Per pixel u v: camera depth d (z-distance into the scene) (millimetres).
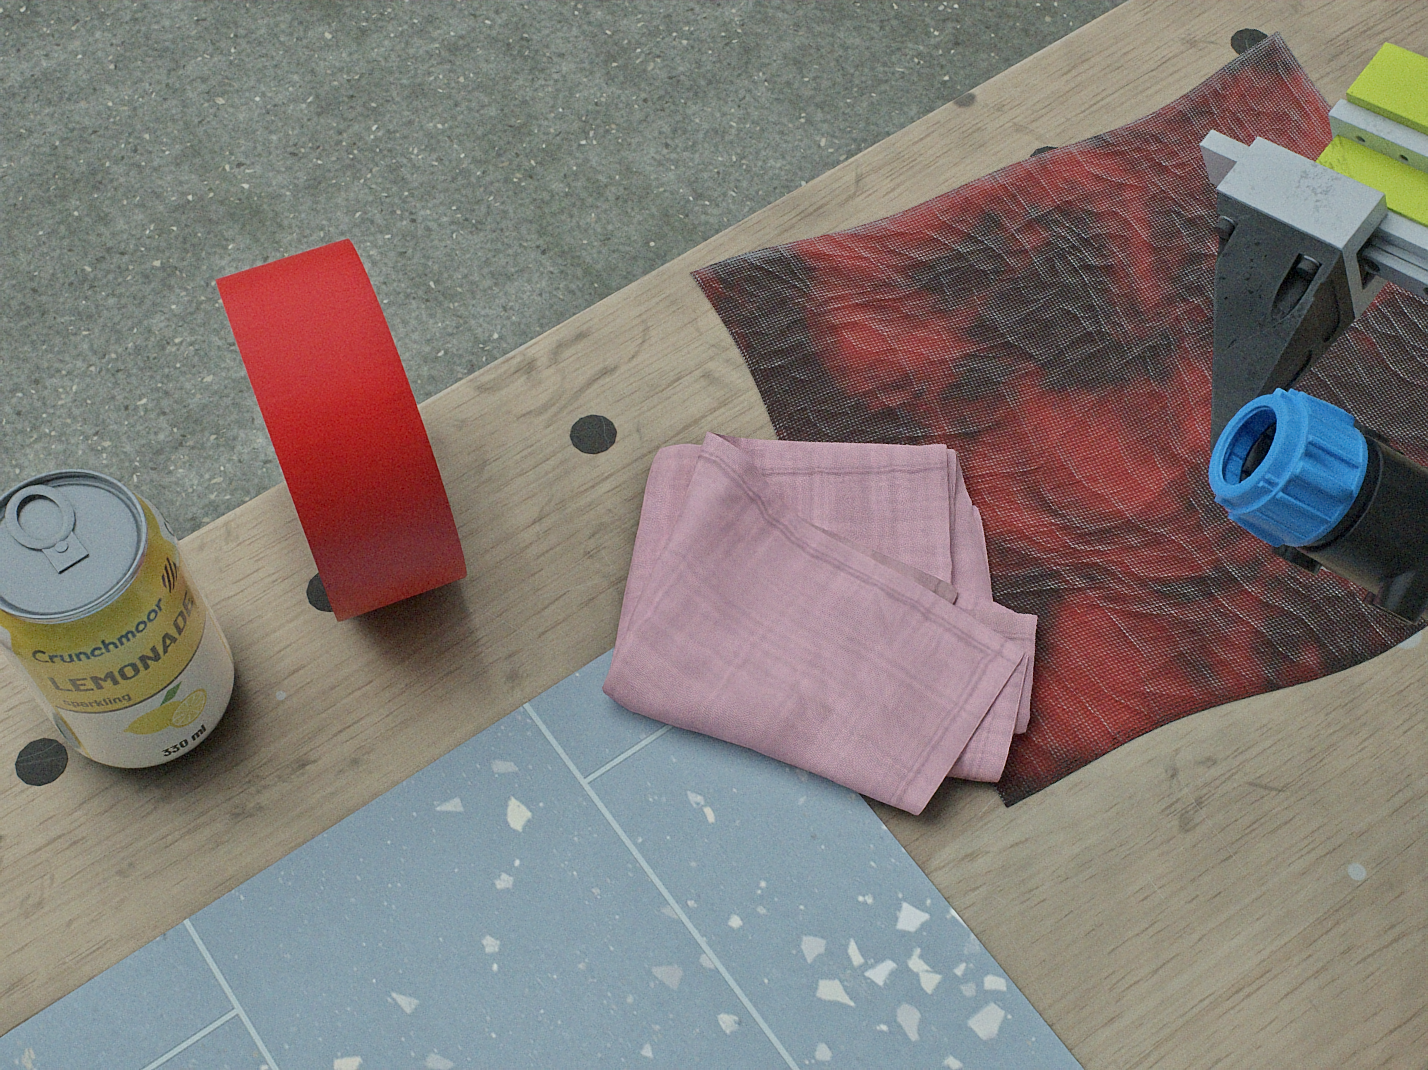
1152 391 774
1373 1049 640
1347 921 662
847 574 714
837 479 738
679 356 784
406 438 631
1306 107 851
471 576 732
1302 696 706
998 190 828
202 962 654
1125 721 700
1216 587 728
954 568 727
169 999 648
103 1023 644
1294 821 681
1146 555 735
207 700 672
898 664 693
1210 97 855
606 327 792
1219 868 672
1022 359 782
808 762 678
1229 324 545
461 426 767
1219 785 688
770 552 717
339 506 631
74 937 660
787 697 682
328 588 649
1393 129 537
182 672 647
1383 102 537
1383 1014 646
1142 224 818
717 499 713
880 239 814
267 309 638
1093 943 658
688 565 702
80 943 659
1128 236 815
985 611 713
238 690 708
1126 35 875
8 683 709
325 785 689
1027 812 683
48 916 664
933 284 802
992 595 727
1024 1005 646
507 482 754
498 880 669
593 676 709
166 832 680
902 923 661
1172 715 701
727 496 714
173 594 622
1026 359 782
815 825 679
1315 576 730
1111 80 861
